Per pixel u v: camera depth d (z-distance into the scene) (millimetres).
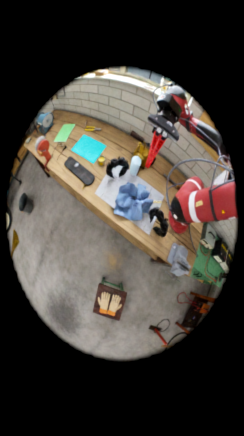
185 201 416
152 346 1226
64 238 1565
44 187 1709
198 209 341
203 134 311
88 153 898
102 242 1611
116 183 857
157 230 767
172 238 803
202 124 298
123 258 1586
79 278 1459
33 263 1391
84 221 1652
